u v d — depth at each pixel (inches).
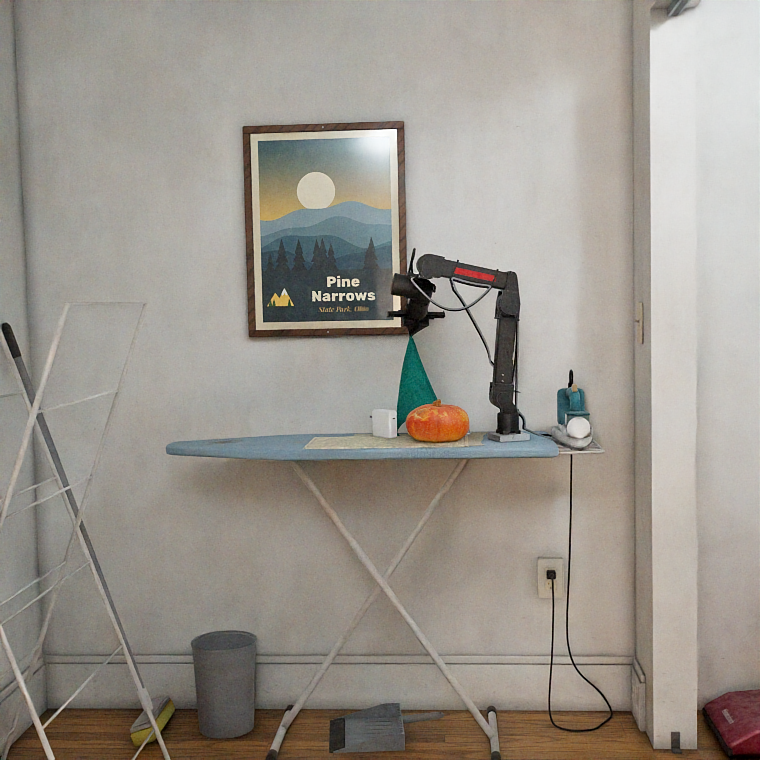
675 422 119.56
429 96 130.65
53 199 134.75
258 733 128.99
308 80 131.53
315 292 132.91
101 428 136.32
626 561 132.81
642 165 122.89
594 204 130.14
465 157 130.84
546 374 131.94
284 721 128.45
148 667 137.29
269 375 134.35
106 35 132.89
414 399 125.63
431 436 118.21
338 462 134.49
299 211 132.37
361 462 134.29
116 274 134.84
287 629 136.40
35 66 133.77
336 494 134.78
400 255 131.41
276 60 131.64
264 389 134.52
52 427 136.76
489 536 133.79
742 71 127.90
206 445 123.34
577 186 130.14
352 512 134.80
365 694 135.54
